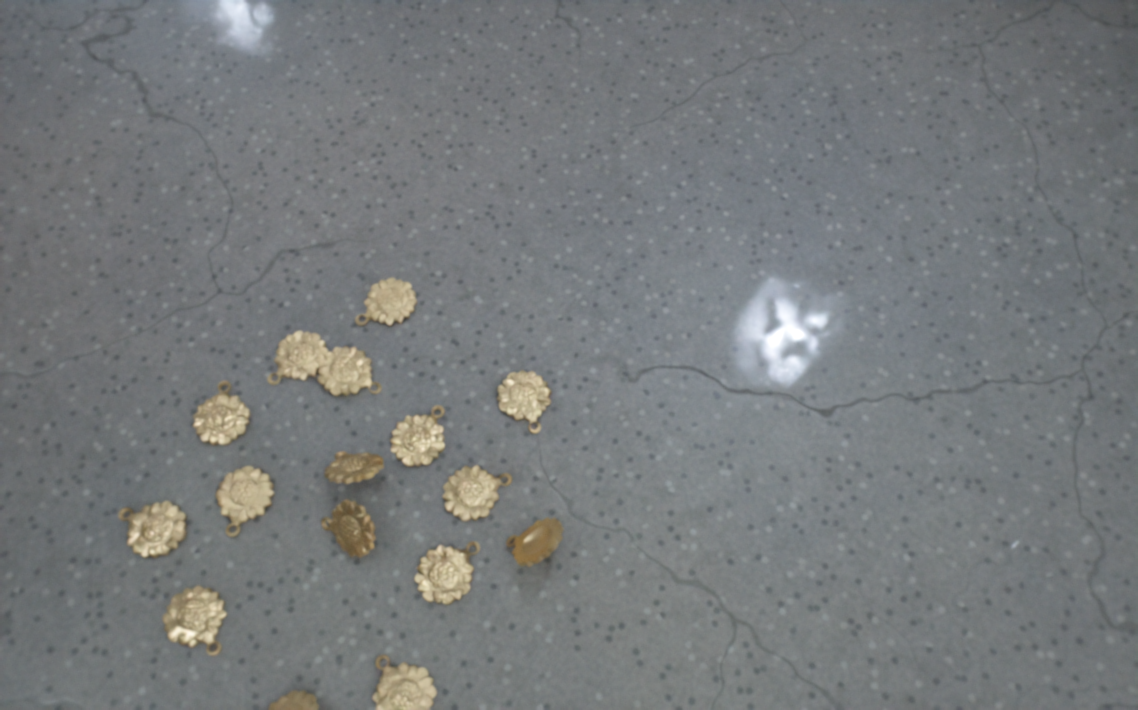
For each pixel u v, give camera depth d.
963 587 0.233
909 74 0.295
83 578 0.238
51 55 0.303
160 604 0.235
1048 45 0.299
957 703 0.223
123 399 0.257
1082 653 0.227
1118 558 0.236
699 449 0.248
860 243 0.272
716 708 0.223
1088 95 0.291
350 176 0.284
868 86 0.294
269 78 0.299
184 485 0.247
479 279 0.270
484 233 0.276
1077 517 0.240
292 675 0.227
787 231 0.274
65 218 0.279
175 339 0.263
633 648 0.228
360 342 0.262
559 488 0.245
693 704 0.223
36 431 0.253
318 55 0.302
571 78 0.297
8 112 0.295
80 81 0.299
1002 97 0.291
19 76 0.300
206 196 0.282
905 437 0.249
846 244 0.272
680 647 0.228
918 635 0.229
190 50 0.304
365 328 0.264
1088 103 0.290
